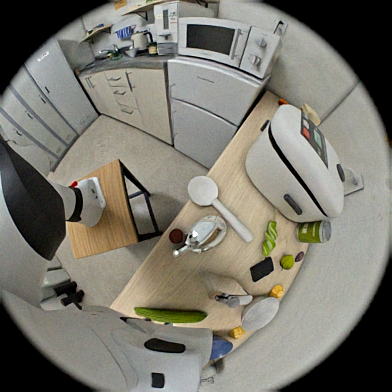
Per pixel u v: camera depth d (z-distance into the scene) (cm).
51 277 53.9
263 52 14.7
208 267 26.4
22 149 6.6
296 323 11.1
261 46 12.2
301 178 17.1
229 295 16.2
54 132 78.2
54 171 109.2
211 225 25.9
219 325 21.8
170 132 89.8
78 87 65.8
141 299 23.7
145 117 87.4
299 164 14.3
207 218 26.7
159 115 76.4
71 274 80.5
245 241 26.5
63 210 7.6
